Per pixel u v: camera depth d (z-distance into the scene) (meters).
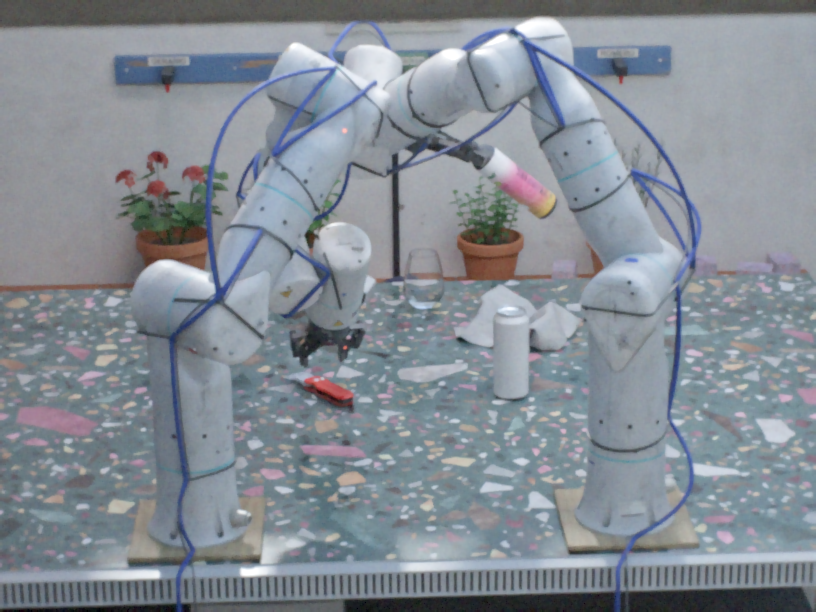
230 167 4.521
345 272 3.261
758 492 3.209
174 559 2.997
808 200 4.588
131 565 2.991
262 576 2.964
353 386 3.666
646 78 4.484
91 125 4.481
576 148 2.974
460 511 3.155
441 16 1.120
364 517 3.139
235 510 3.046
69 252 4.581
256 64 4.423
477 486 3.244
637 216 2.998
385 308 4.070
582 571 2.981
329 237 3.281
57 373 3.746
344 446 3.405
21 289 4.572
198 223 4.367
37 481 3.283
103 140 4.493
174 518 3.027
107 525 3.122
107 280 4.605
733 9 1.124
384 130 3.172
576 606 4.264
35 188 4.526
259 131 4.496
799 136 4.537
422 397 3.611
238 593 2.973
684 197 2.931
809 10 1.125
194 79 4.430
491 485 3.247
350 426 3.487
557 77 2.992
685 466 3.309
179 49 4.429
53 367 3.776
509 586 2.985
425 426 3.483
